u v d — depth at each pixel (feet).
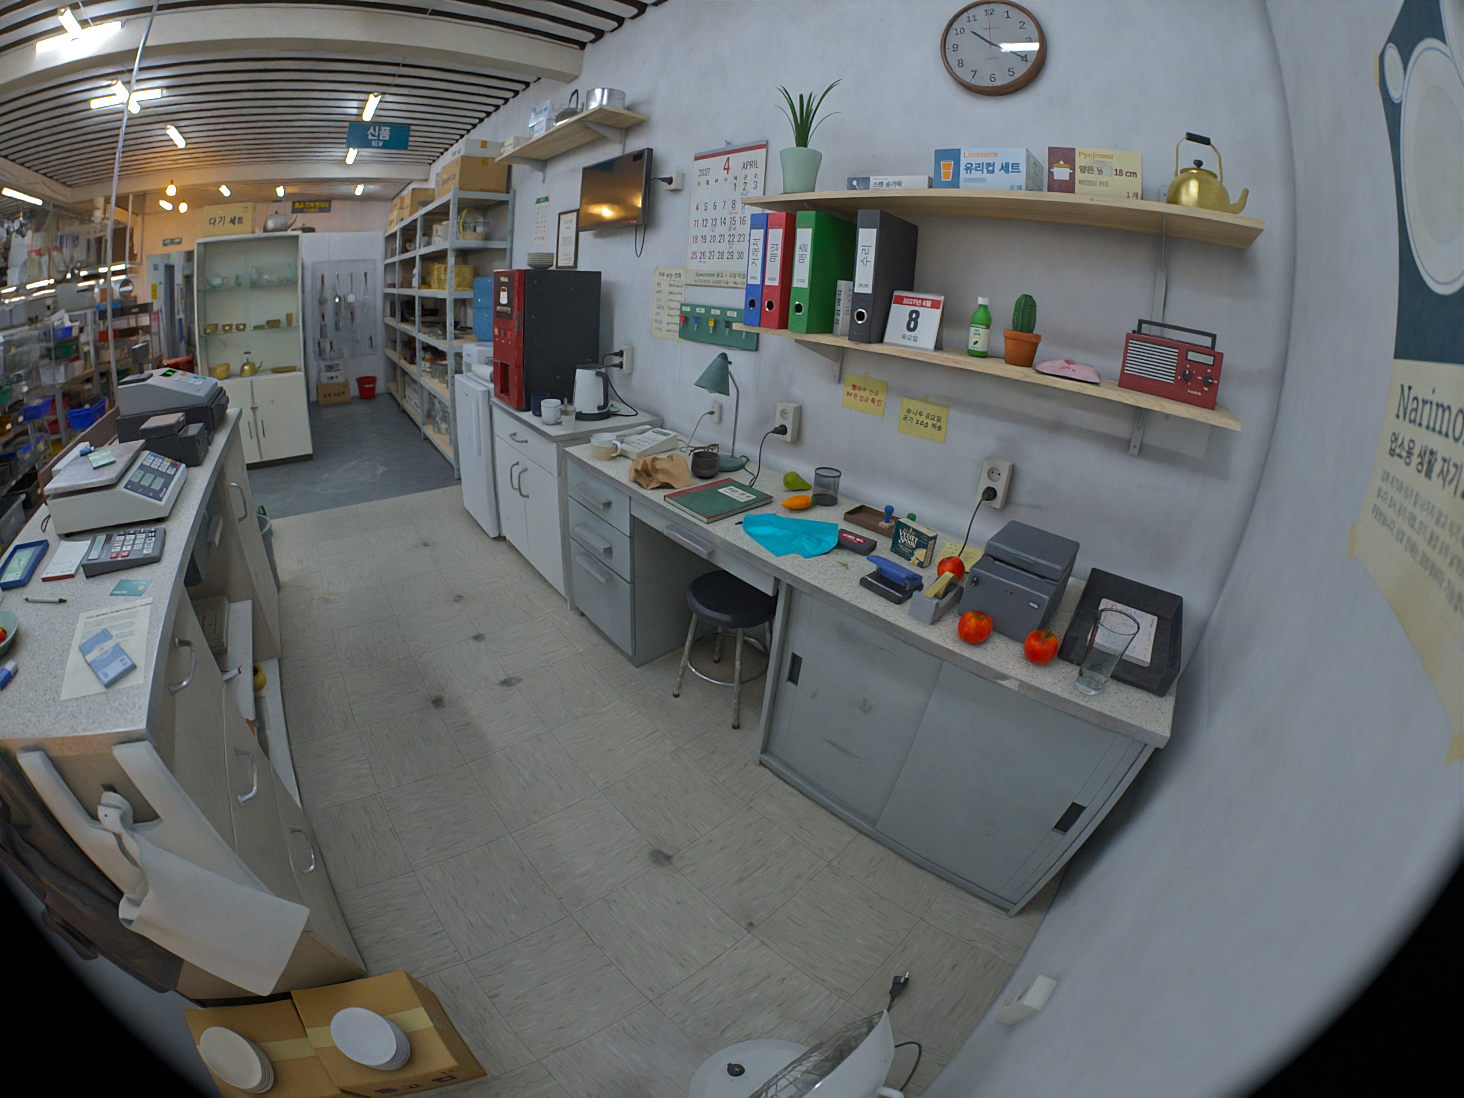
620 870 3.209
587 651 6.117
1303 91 1.387
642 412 7.645
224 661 3.044
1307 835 0.439
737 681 4.979
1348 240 1.160
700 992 2.141
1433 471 0.474
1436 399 0.486
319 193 18.631
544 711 4.985
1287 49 1.440
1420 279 0.556
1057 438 3.720
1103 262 3.251
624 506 5.400
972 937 2.421
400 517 8.901
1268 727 1.084
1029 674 2.573
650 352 7.435
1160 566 3.112
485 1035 1.438
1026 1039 0.923
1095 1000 0.792
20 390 3.508
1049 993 1.201
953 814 2.985
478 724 4.597
